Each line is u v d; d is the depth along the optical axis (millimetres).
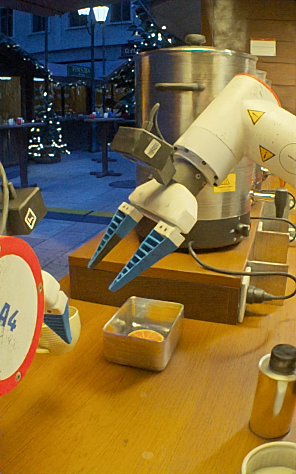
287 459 408
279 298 763
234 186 814
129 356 630
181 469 432
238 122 494
